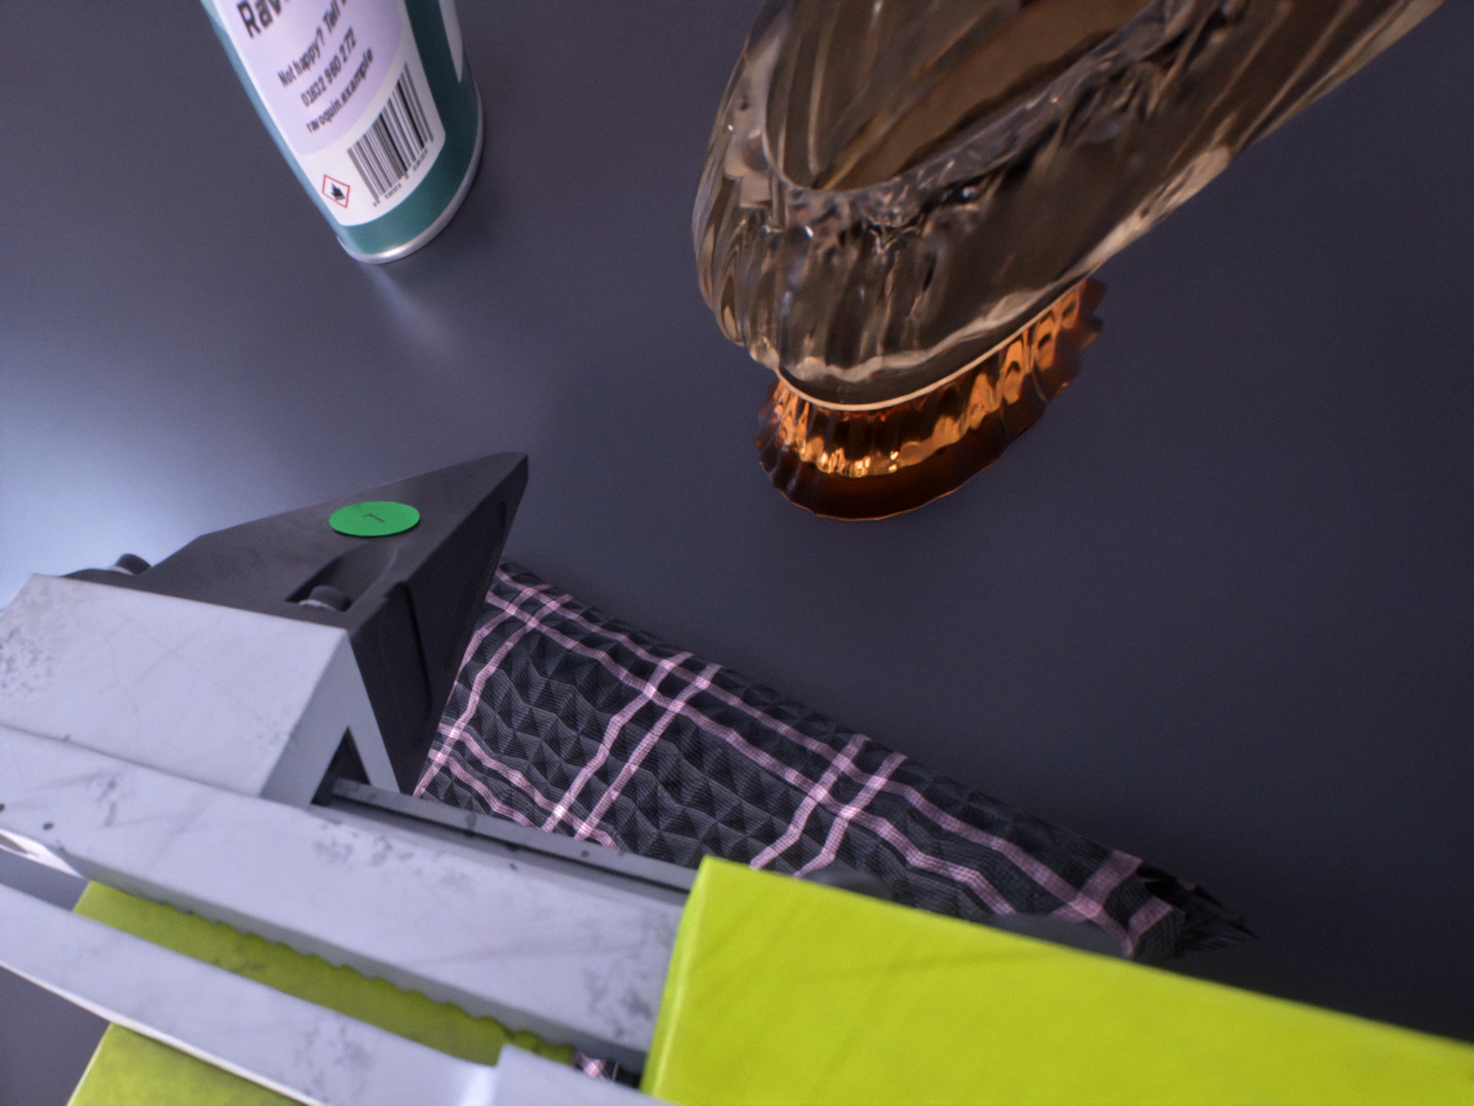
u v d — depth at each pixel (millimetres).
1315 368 149
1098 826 147
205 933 70
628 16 220
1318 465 147
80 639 81
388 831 74
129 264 333
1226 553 147
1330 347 150
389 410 247
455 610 109
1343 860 139
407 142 220
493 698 185
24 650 82
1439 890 137
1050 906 129
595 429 209
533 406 220
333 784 84
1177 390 154
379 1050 54
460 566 103
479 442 228
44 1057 295
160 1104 79
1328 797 140
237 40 202
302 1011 56
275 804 65
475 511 104
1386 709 140
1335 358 149
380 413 249
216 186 308
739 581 185
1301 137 157
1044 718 152
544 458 216
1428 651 140
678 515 195
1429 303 148
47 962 62
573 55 228
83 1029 285
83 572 92
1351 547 144
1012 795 152
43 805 69
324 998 65
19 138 384
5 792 71
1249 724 143
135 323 325
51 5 368
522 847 77
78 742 74
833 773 149
